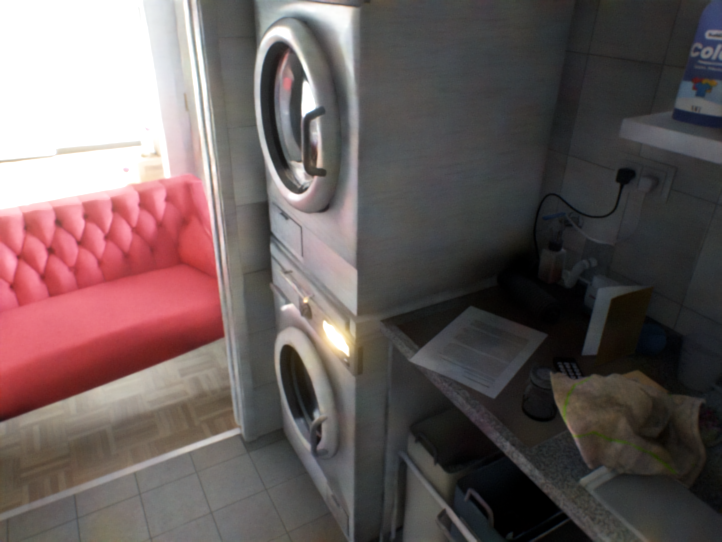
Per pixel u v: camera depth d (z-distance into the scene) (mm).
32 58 5080
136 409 2394
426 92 1217
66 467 2116
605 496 935
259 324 2033
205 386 2530
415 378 1537
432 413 1644
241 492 2024
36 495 2006
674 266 1294
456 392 1165
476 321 1400
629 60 1281
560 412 1021
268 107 1539
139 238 2599
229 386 2532
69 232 2421
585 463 1004
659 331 1304
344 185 1285
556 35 1331
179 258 2726
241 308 1952
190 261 2685
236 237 1827
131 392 2488
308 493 2024
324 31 1206
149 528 1892
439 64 1203
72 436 2254
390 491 1703
